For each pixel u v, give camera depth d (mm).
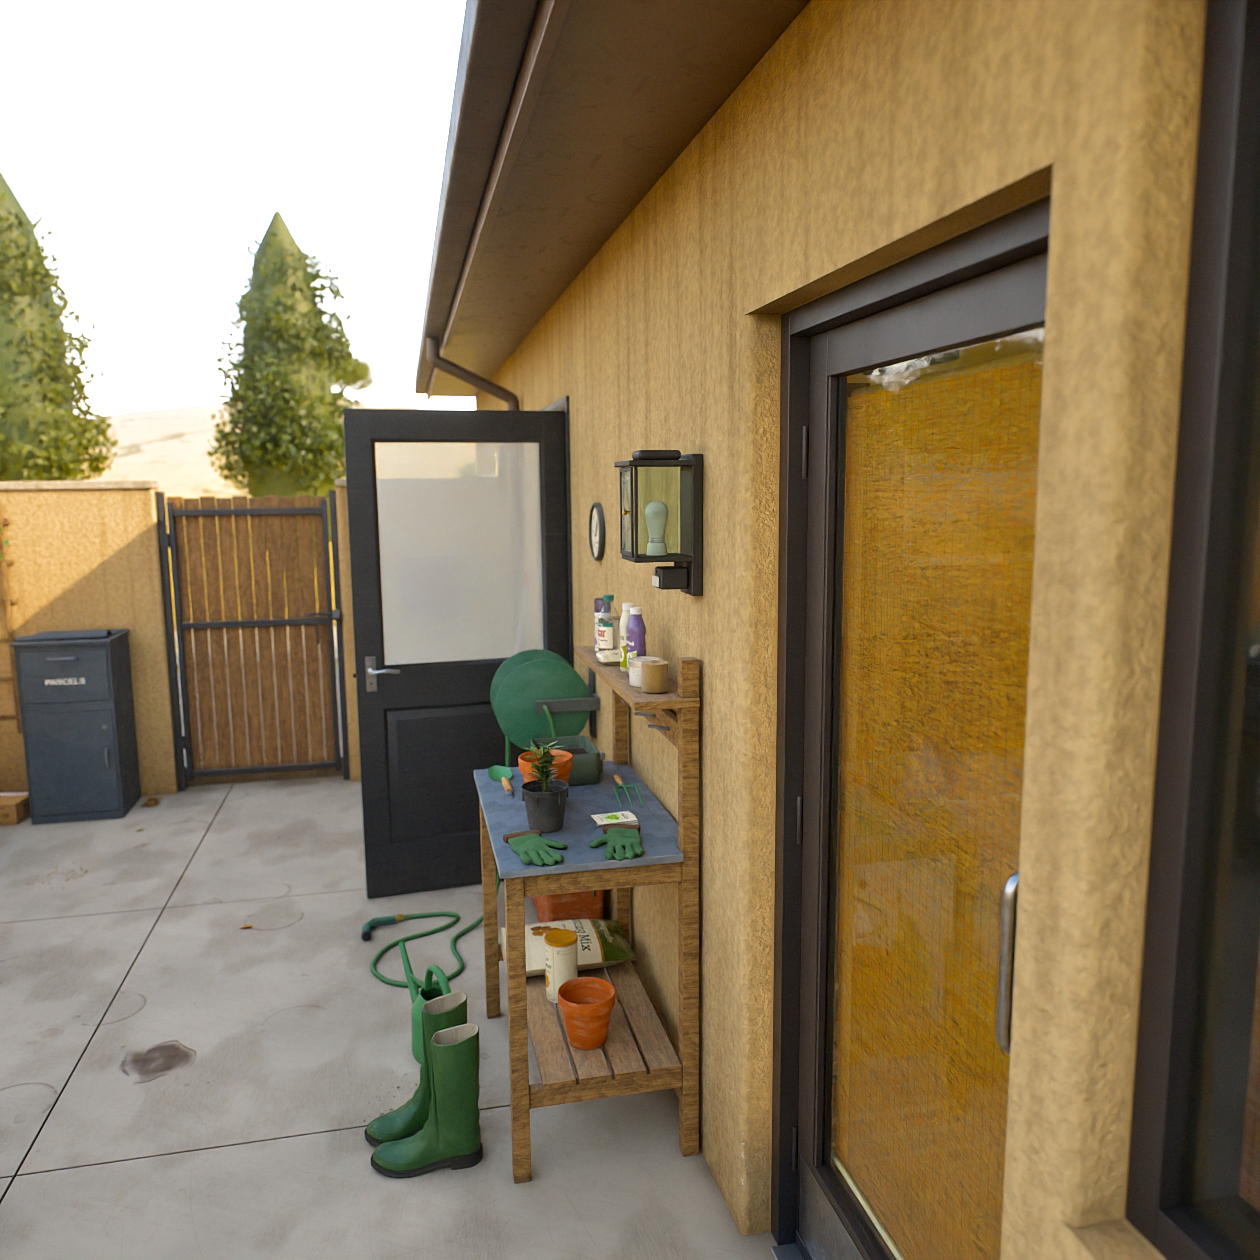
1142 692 1097
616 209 3041
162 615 5837
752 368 2133
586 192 2861
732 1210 2481
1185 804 1071
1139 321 1034
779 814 2260
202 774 6045
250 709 6081
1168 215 1025
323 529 6000
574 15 1779
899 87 1451
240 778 6197
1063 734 1148
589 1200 2550
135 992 3626
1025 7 1161
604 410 3606
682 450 2638
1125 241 1026
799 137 1809
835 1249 2161
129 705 5754
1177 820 1083
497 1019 3418
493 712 4480
